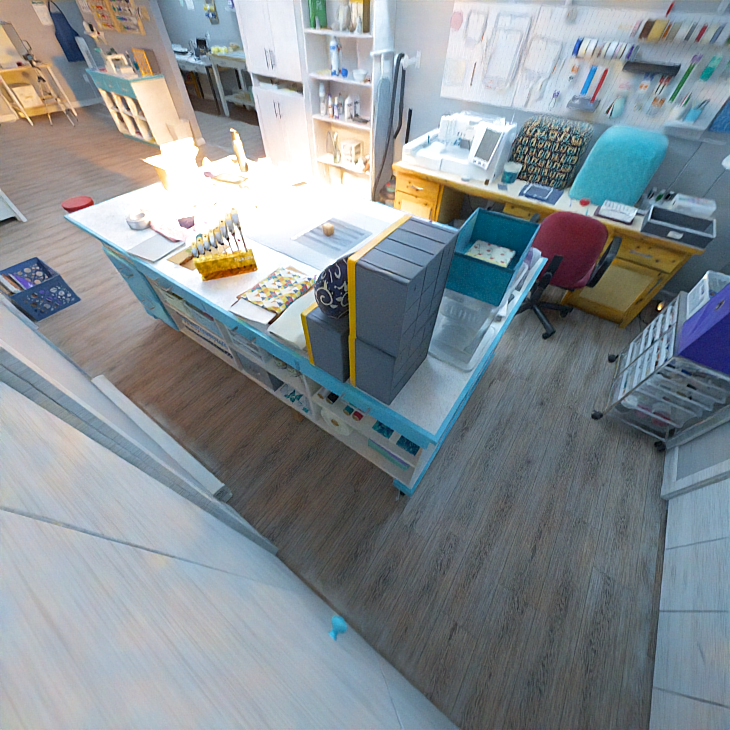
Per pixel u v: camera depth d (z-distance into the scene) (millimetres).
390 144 3254
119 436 536
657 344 1798
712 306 1477
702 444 1678
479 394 2159
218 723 144
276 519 1647
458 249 1009
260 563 795
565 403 2122
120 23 4436
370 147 3169
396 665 1304
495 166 2426
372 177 3288
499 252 1008
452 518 1661
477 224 1049
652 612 1425
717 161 2141
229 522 995
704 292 1631
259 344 1485
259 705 186
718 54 1867
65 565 157
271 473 1798
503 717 1216
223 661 198
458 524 1643
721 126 2031
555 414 2067
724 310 1359
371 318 799
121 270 2096
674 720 1122
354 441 1754
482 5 2296
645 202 2253
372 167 3216
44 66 5533
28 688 92
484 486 1768
